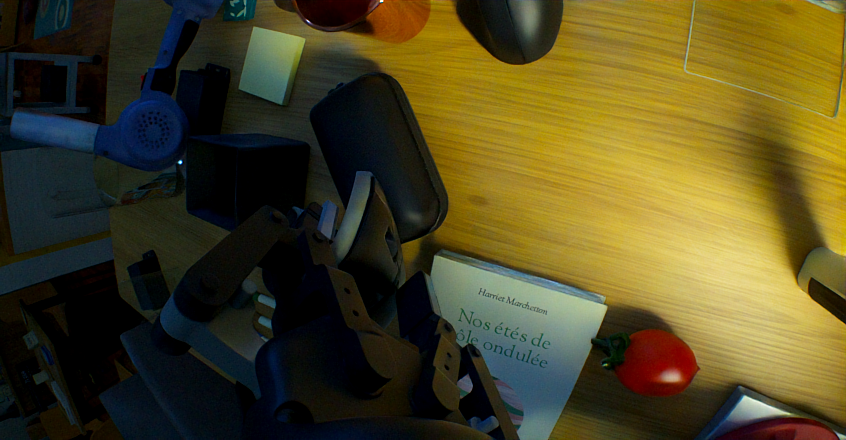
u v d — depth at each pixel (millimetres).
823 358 213
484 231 322
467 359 158
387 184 266
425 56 311
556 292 286
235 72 402
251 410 76
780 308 227
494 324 313
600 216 280
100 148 317
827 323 209
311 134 373
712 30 215
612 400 302
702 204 245
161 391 775
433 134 322
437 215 290
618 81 254
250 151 299
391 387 103
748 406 236
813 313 214
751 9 198
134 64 493
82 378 3105
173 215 507
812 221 207
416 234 298
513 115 292
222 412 855
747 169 225
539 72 277
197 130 395
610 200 275
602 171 273
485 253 325
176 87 453
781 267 223
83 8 1907
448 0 292
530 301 296
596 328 278
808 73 189
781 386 233
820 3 168
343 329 100
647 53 240
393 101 281
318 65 354
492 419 127
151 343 831
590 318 278
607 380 301
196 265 79
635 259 274
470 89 302
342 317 102
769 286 230
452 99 309
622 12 241
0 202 1215
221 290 80
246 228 105
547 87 277
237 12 378
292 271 133
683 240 256
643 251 271
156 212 528
